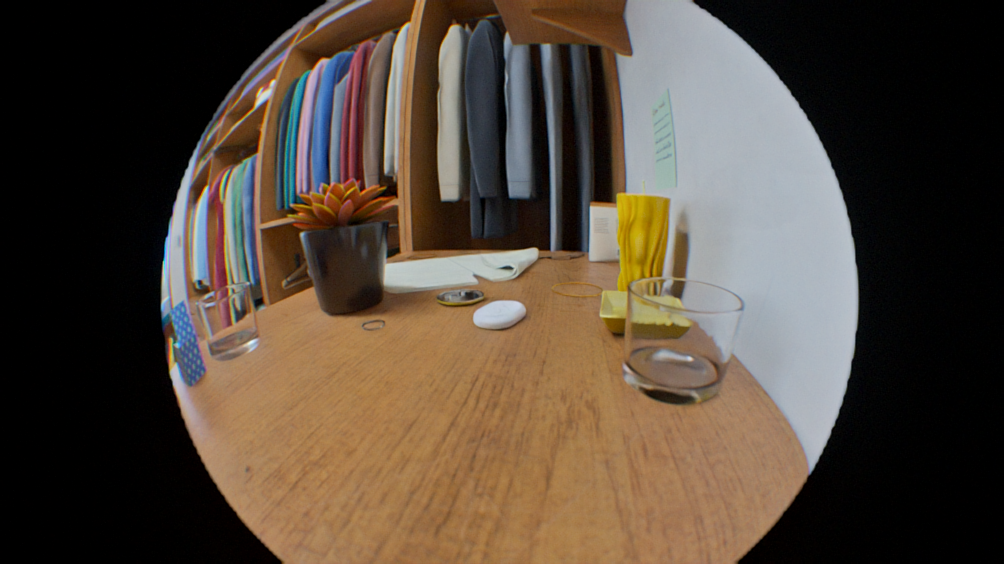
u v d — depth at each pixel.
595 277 0.478
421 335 0.268
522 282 0.450
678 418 0.145
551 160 0.759
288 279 1.072
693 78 0.224
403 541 0.080
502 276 0.469
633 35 0.379
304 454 0.114
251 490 0.073
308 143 0.835
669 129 0.341
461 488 0.110
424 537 0.083
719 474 0.097
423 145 0.811
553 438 0.142
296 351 0.225
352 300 0.320
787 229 0.133
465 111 0.786
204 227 1.045
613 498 0.101
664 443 0.128
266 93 0.788
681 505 0.088
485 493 0.108
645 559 0.066
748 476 0.088
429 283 0.437
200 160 1.047
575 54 0.655
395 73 0.725
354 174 0.841
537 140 1.033
